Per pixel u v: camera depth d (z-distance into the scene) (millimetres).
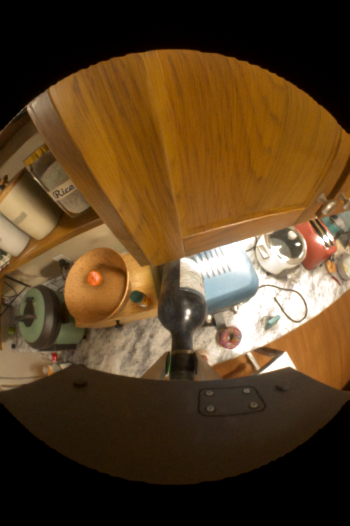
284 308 600
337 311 1186
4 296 673
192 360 146
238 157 105
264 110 60
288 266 539
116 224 166
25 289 747
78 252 631
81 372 51
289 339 1237
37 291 501
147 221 148
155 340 639
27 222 224
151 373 93
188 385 51
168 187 117
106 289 550
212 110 65
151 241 181
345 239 454
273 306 615
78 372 51
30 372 754
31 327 430
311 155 97
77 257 661
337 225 491
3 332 663
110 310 510
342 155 74
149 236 171
